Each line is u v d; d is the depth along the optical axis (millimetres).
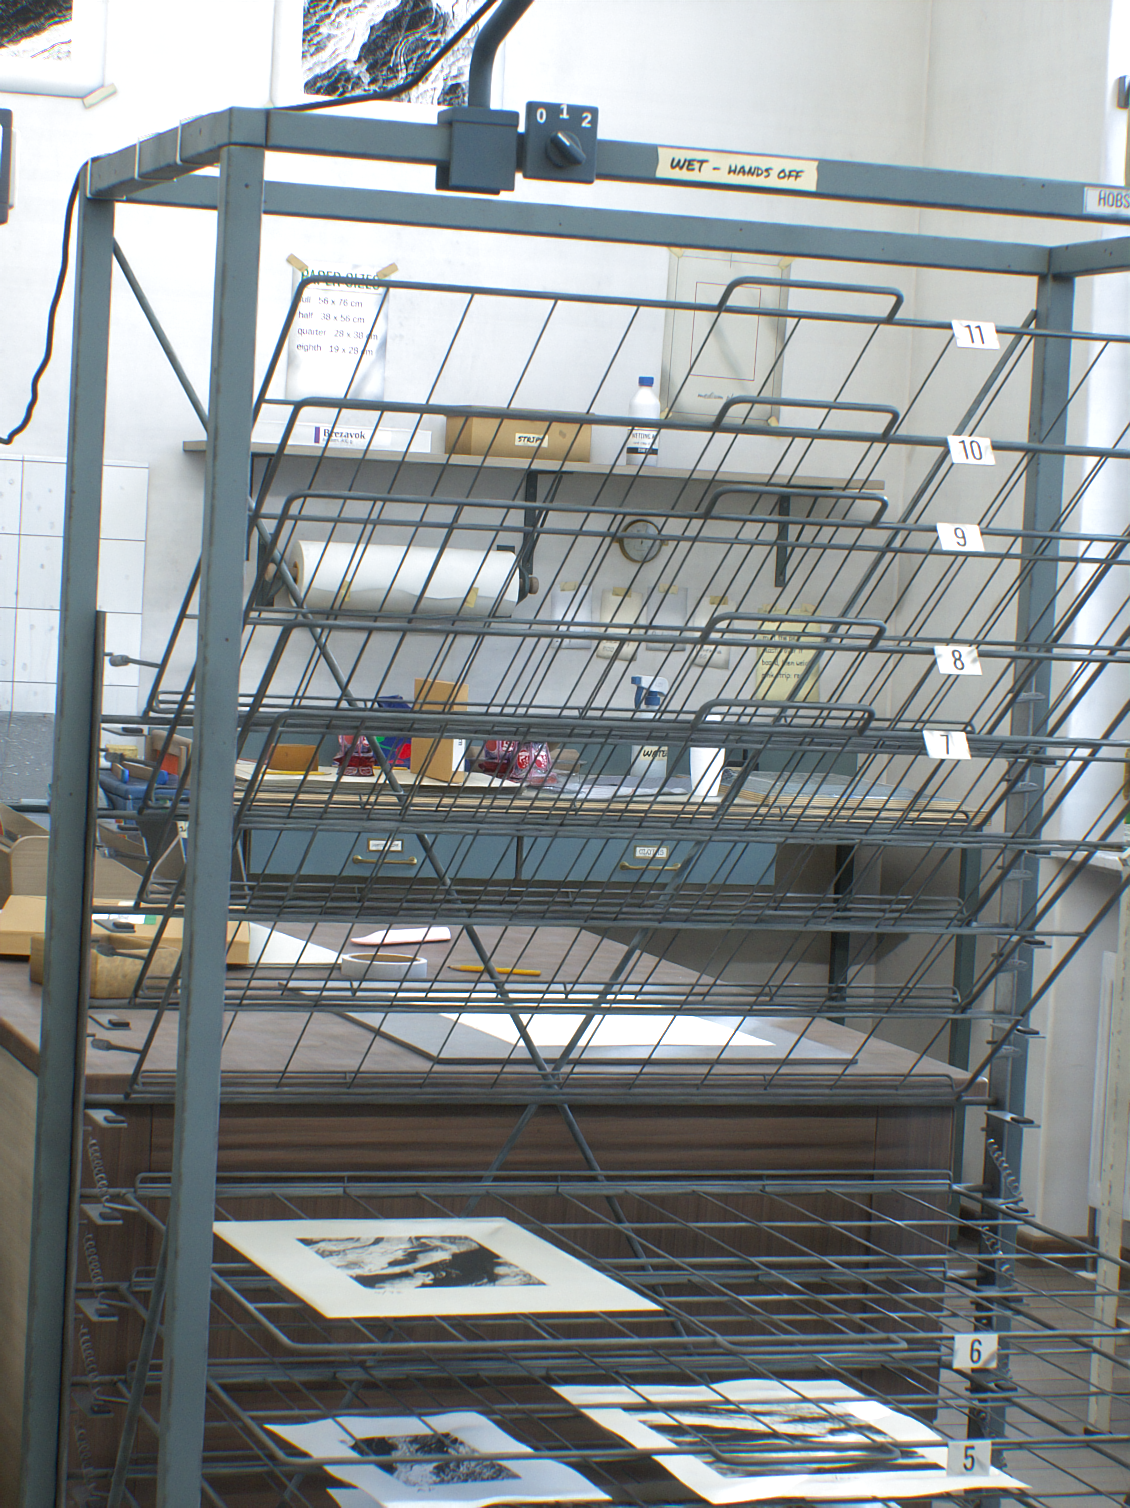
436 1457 2689
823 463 8055
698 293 7934
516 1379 3483
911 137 8064
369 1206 3424
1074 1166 7390
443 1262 2975
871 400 8080
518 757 7408
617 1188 3370
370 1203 3424
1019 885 3456
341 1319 3424
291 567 7598
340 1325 3126
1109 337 2921
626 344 7893
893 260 3394
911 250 3398
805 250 3366
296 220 7647
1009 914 3472
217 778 2674
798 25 7963
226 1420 3392
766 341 7991
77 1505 3354
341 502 7721
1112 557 3199
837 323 8042
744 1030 3810
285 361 7662
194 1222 2692
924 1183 3449
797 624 8061
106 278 3166
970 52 7856
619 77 7844
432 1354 3454
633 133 7863
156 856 3137
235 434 2659
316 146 2662
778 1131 3544
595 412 7882
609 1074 3359
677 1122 3510
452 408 2750
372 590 7552
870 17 8013
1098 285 7265
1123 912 5907
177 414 7599
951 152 7933
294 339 7662
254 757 7657
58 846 3189
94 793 3174
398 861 7017
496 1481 2938
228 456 2659
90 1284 3222
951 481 7878
